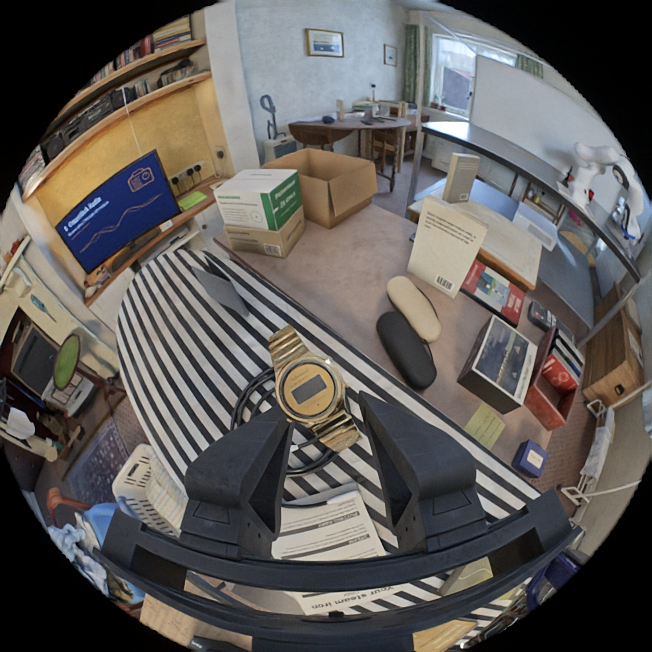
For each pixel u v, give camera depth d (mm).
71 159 478
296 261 585
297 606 438
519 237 645
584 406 916
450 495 54
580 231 2068
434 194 764
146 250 1051
